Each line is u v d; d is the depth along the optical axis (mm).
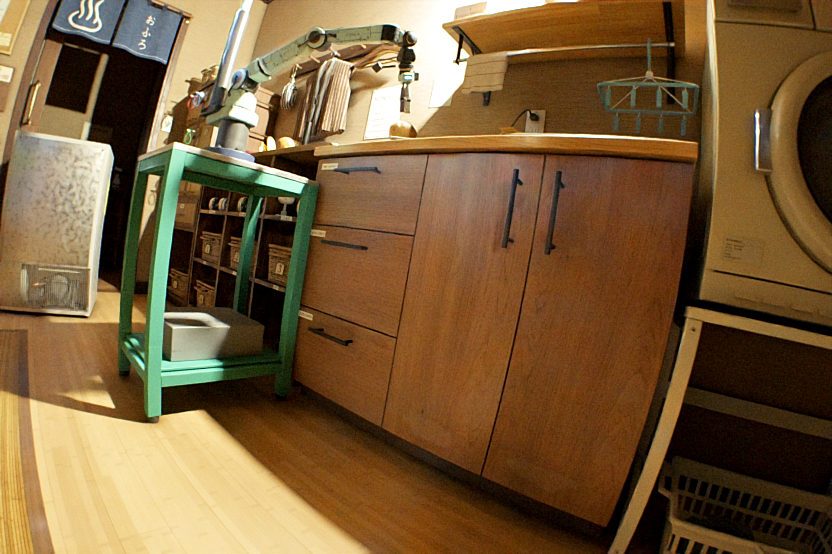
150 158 933
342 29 937
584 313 703
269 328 1652
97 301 1862
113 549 443
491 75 1095
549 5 923
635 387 633
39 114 1630
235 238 1685
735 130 521
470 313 856
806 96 405
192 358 998
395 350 980
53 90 2480
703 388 908
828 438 641
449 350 884
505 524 746
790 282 466
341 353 1099
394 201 1002
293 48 984
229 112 1012
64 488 522
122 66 2942
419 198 953
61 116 2613
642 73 1024
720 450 855
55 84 2477
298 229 1169
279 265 1449
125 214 3349
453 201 893
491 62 1093
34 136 1216
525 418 763
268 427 1017
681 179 593
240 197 1781
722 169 541
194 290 2012
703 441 890
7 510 401
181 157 820
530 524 751
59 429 687
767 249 493
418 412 928
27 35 1344
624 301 656
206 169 881
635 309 643
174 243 2372
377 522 704
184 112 2300
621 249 663
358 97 1807
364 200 1068
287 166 1568
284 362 1193
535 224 776
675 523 523
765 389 794
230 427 963
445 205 906
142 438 784
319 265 1172
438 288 909
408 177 977
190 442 835
